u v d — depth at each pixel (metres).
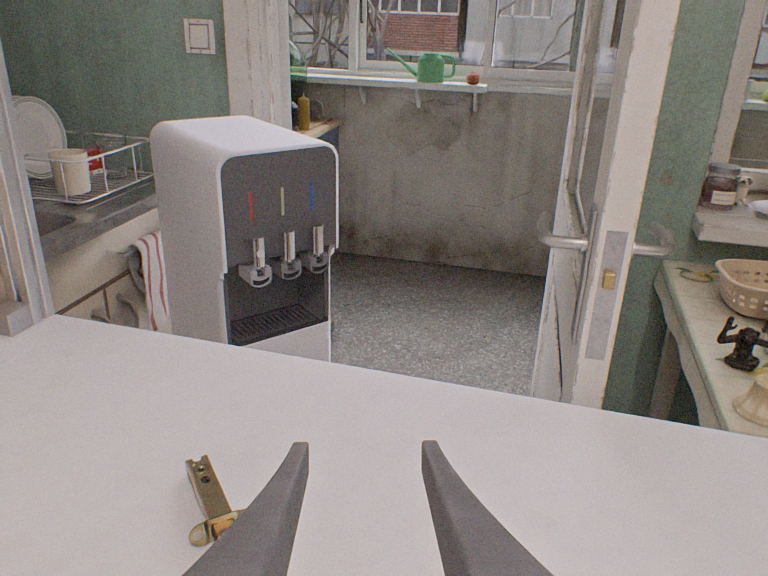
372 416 0.753
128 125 1.766
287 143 1.237
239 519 0.107
